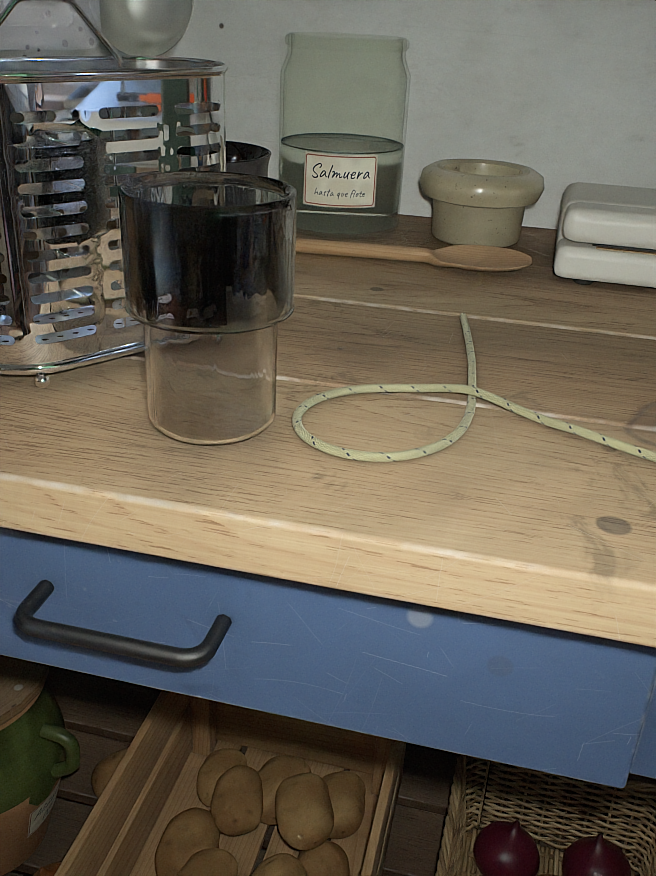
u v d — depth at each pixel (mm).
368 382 505
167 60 526
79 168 442
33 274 656
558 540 365
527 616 359
